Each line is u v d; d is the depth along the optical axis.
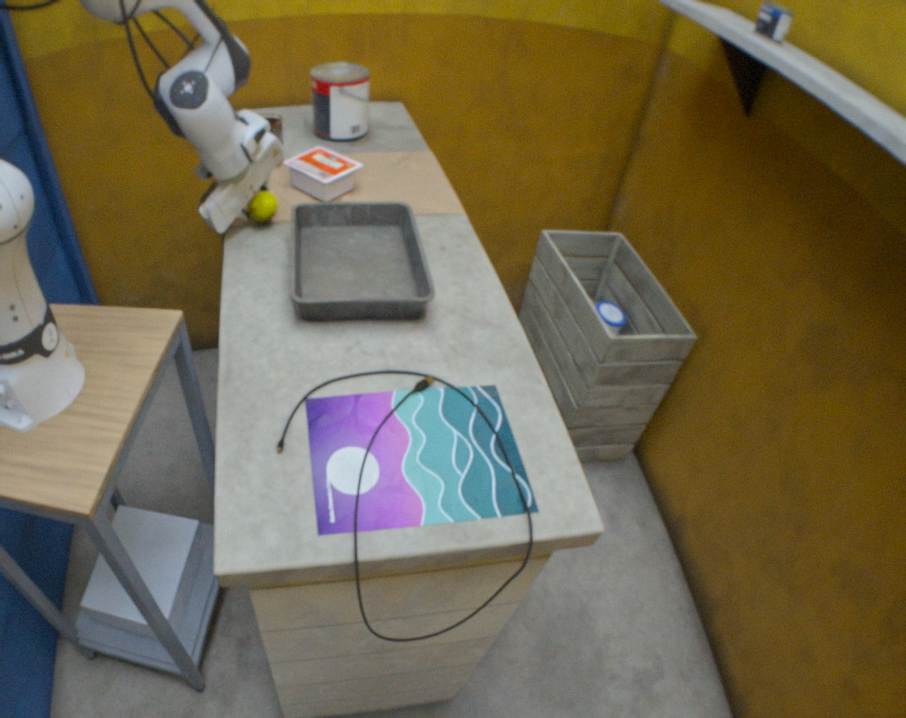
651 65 1.260
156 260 1.771
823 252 0.859
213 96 0.713
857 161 0.717
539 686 1.378
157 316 0.935
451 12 1.192
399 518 0.666
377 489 0.689
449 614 0.886
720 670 1.336
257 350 0.832
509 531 0.650
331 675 1.088
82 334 0.924
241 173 0.902
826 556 0.946
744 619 1.237
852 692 0.856
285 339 0.842
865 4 0.588
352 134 1.204
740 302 1.157
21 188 0.545
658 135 1.345
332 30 1.231
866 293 0.767
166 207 1.618
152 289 1.863
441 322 0.853
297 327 0.856
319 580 0.742
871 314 0.764
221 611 1.539
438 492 0.683
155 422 1.919
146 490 1.767
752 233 1.065
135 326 0.924
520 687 1.381
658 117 1.323
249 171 0.899
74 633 1.340
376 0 1.169
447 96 1.388
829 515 0.934
